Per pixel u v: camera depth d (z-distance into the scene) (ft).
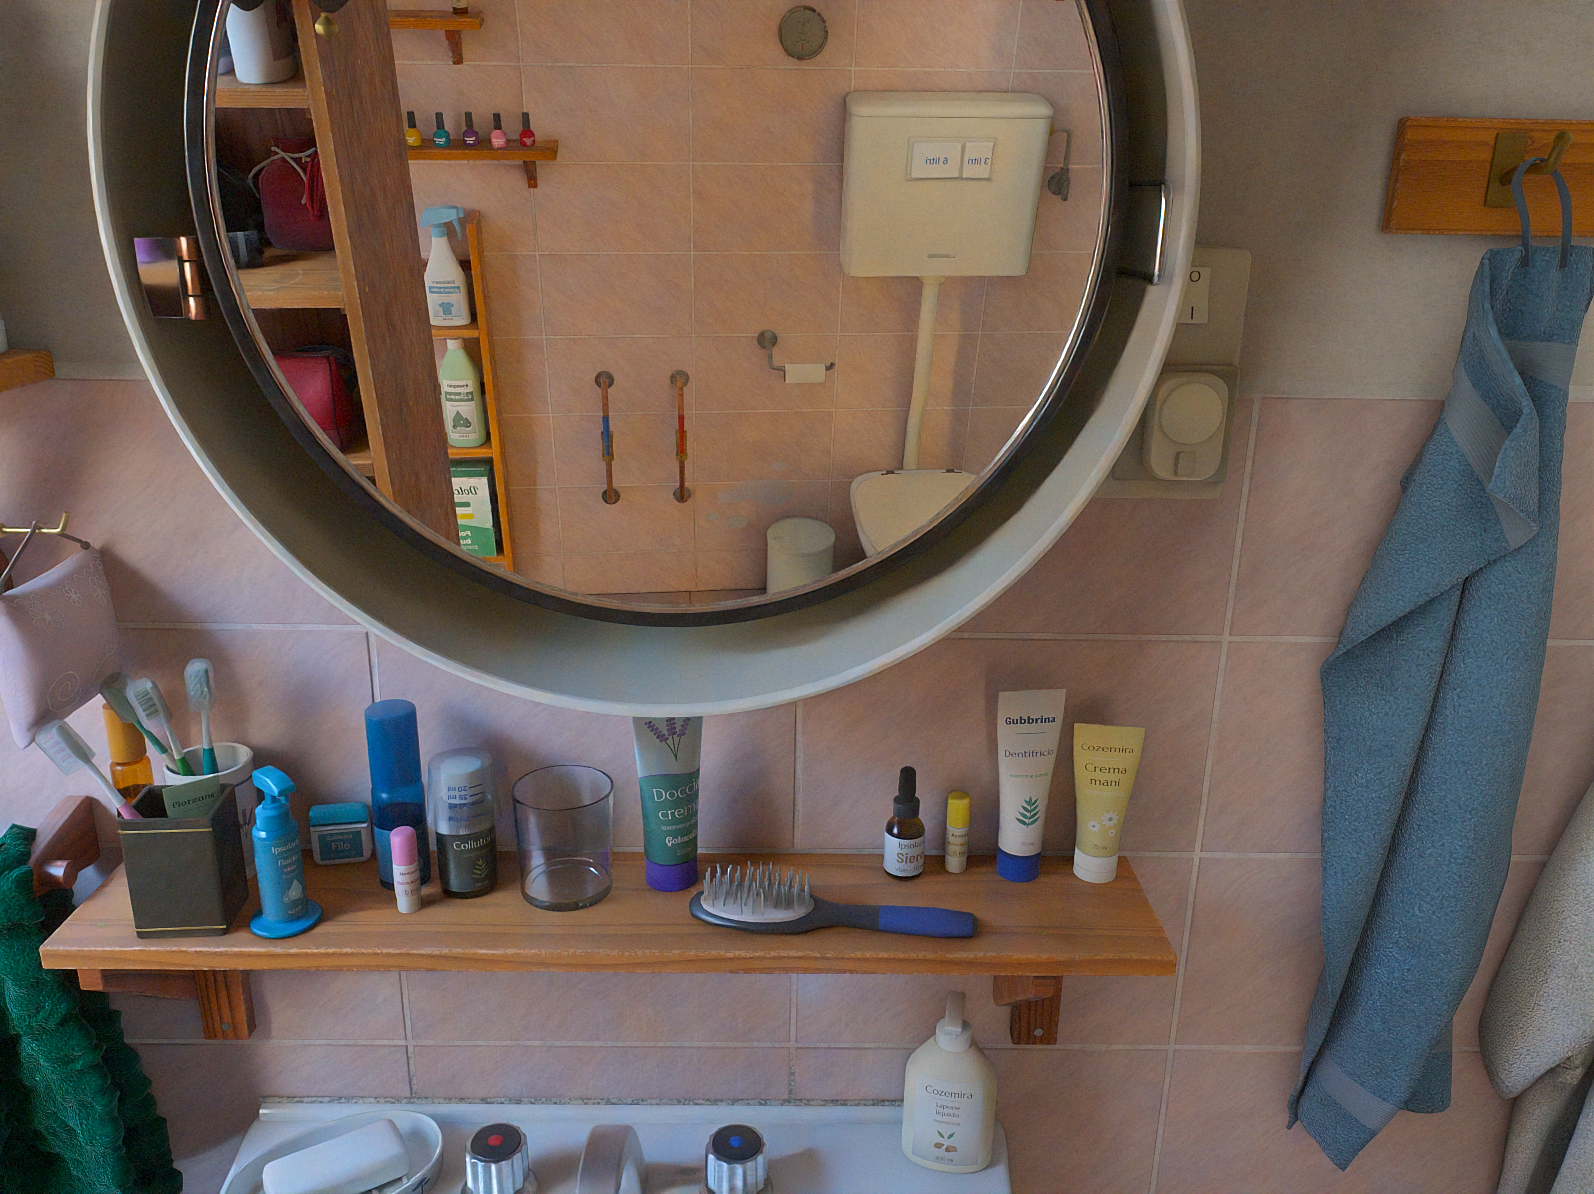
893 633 2.846
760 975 3.675
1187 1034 3.761
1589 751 3.483
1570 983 3.307
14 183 2.985
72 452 3.163
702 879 3.399
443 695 3.385
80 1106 3.348
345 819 3.398
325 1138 3.625
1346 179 3.022
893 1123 3.788
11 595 2.860
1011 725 3.312
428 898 3.285
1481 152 2.926
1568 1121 3.728
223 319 2.840
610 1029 3.728
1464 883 3.170
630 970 3.090
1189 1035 3.762
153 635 3.319
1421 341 3.146
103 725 3.399
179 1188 3.787
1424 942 3.251
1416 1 2.901
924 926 3.135
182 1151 3.846
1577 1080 3.411
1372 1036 3.413
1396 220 2.971
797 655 2.950
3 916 3.128
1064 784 3.494
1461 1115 3.868
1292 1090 3.830
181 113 2.672
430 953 3.067
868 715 3.419
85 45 2.893
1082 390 2.901
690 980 3.678
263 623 3.317
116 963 3.064
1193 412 2.814
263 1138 3.686
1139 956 3.098
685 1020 3.721
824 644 2.957
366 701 3.387
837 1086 3.802
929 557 3.091
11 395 3.116
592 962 3.081
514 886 3.348
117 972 3.164
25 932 3.177
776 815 3.511
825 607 3.157
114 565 3.258
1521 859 3.593
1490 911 3.231
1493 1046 3.541
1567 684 3.418
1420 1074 3.379
